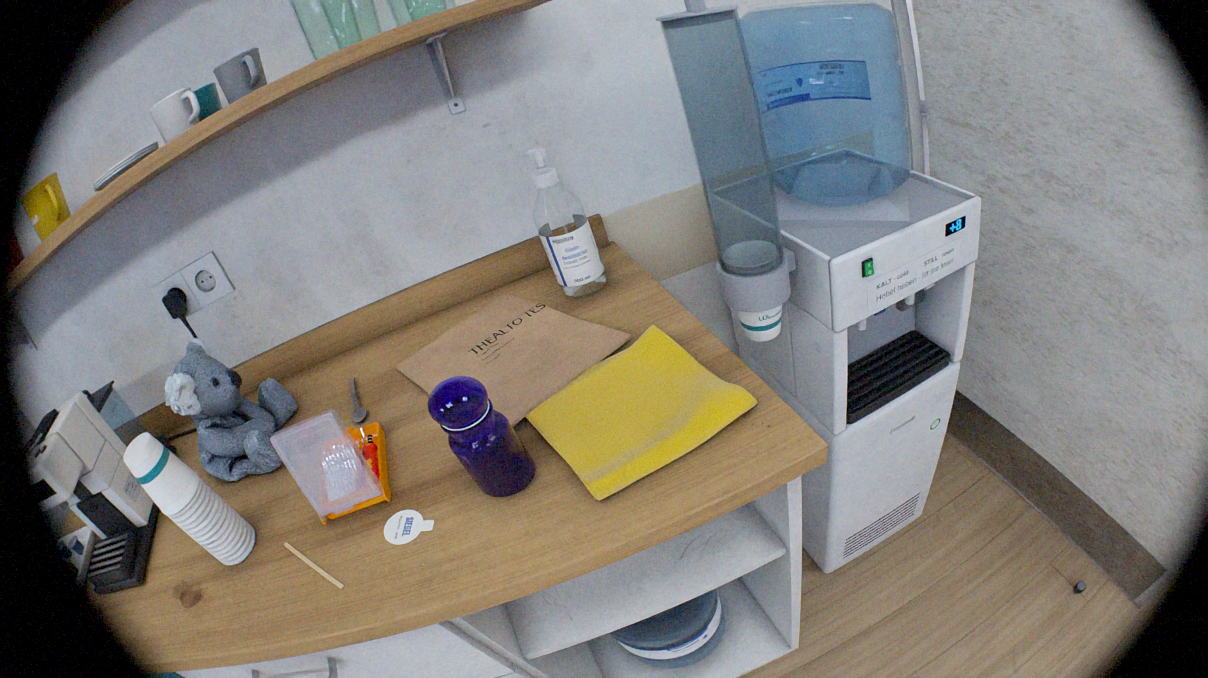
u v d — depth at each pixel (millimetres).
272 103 498
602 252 918
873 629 1008
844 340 728
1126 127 553
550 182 720
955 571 1056
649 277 813
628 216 936
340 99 677
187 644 373
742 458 495
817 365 802
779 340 897
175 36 506
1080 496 915
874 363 950
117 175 440
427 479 562
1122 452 768
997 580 984
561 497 505
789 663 1000
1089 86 587
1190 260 516
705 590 643
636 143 880
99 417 523
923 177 795
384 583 446
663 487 489
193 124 456
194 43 529
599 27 758
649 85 835
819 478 972
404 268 845
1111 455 802
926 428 957
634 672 975
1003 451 1182
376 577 454
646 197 936
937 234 694
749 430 522
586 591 671
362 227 786
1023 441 1095
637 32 782
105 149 530
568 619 636
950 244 715
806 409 915
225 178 657
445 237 846
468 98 749
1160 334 623
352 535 506
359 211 772
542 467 544
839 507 976
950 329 866
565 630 622
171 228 649
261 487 599
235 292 745
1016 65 716
